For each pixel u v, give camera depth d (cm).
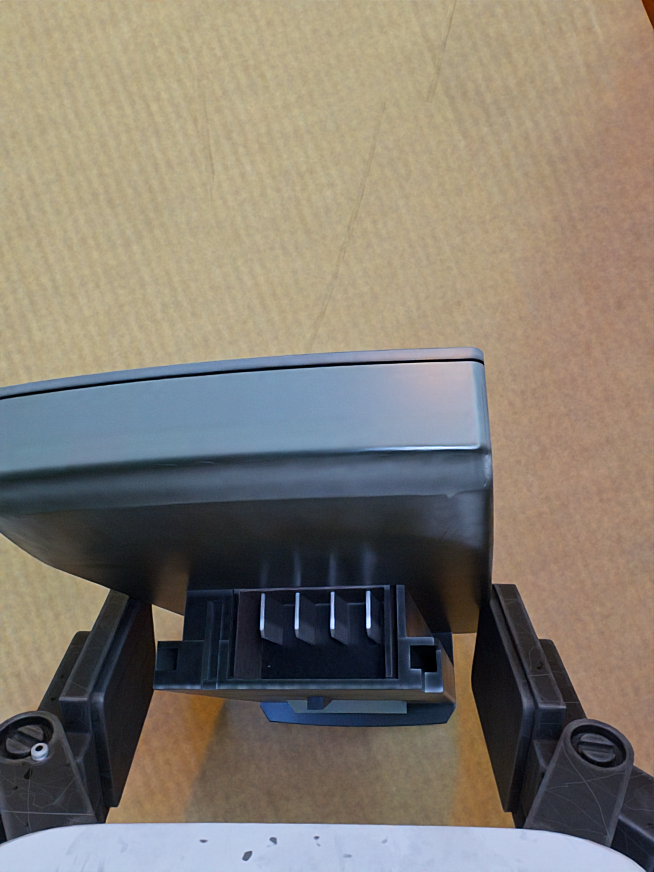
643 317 25.7
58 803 10.9
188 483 9.6
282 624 15.4
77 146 25.9
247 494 9.6
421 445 9.1
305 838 9.7
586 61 25.8
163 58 26.2
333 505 9.7
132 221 25.8
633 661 25.7
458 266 26.2
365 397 9.4
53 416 10.3
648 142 25.5
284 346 25.8
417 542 10.4
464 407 9.2
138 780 24.8
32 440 10.3
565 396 26.1
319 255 26.0
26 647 24.9
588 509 25.9
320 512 9.8
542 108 26.0
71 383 10.5
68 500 10.1
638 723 25.6
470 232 26.3
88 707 12.6
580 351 26.0
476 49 26.3
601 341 25.9
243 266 25.9
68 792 11.0
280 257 26.0
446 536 10.3
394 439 9.1
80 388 10.5
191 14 26.3
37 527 10.7
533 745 12.9
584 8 25.7
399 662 12.9
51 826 10.5
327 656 14.9
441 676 13.5
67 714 12.6
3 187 25.7
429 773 25.2
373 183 26.2
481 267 26.2
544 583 25.7
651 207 25.5
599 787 11.4
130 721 14.7
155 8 26.3
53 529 10.8
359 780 25.1
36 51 26.0
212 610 14.3
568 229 26.0
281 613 15.3
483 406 9.3
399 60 26.5
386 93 26.4
